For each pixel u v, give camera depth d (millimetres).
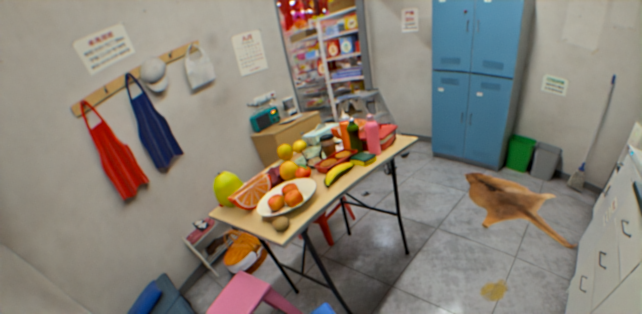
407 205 1798
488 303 1321
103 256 611
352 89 2616
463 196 1871
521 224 1693
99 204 466
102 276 636
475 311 1294
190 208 1170
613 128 1451
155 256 1031
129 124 415
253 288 865
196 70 576
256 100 1143
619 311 604
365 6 1189
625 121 1329
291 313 1044
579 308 978
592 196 2017
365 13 1265
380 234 1617
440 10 966
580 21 795
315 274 1436
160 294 957
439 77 1524
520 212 1768
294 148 865
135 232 811
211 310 809
